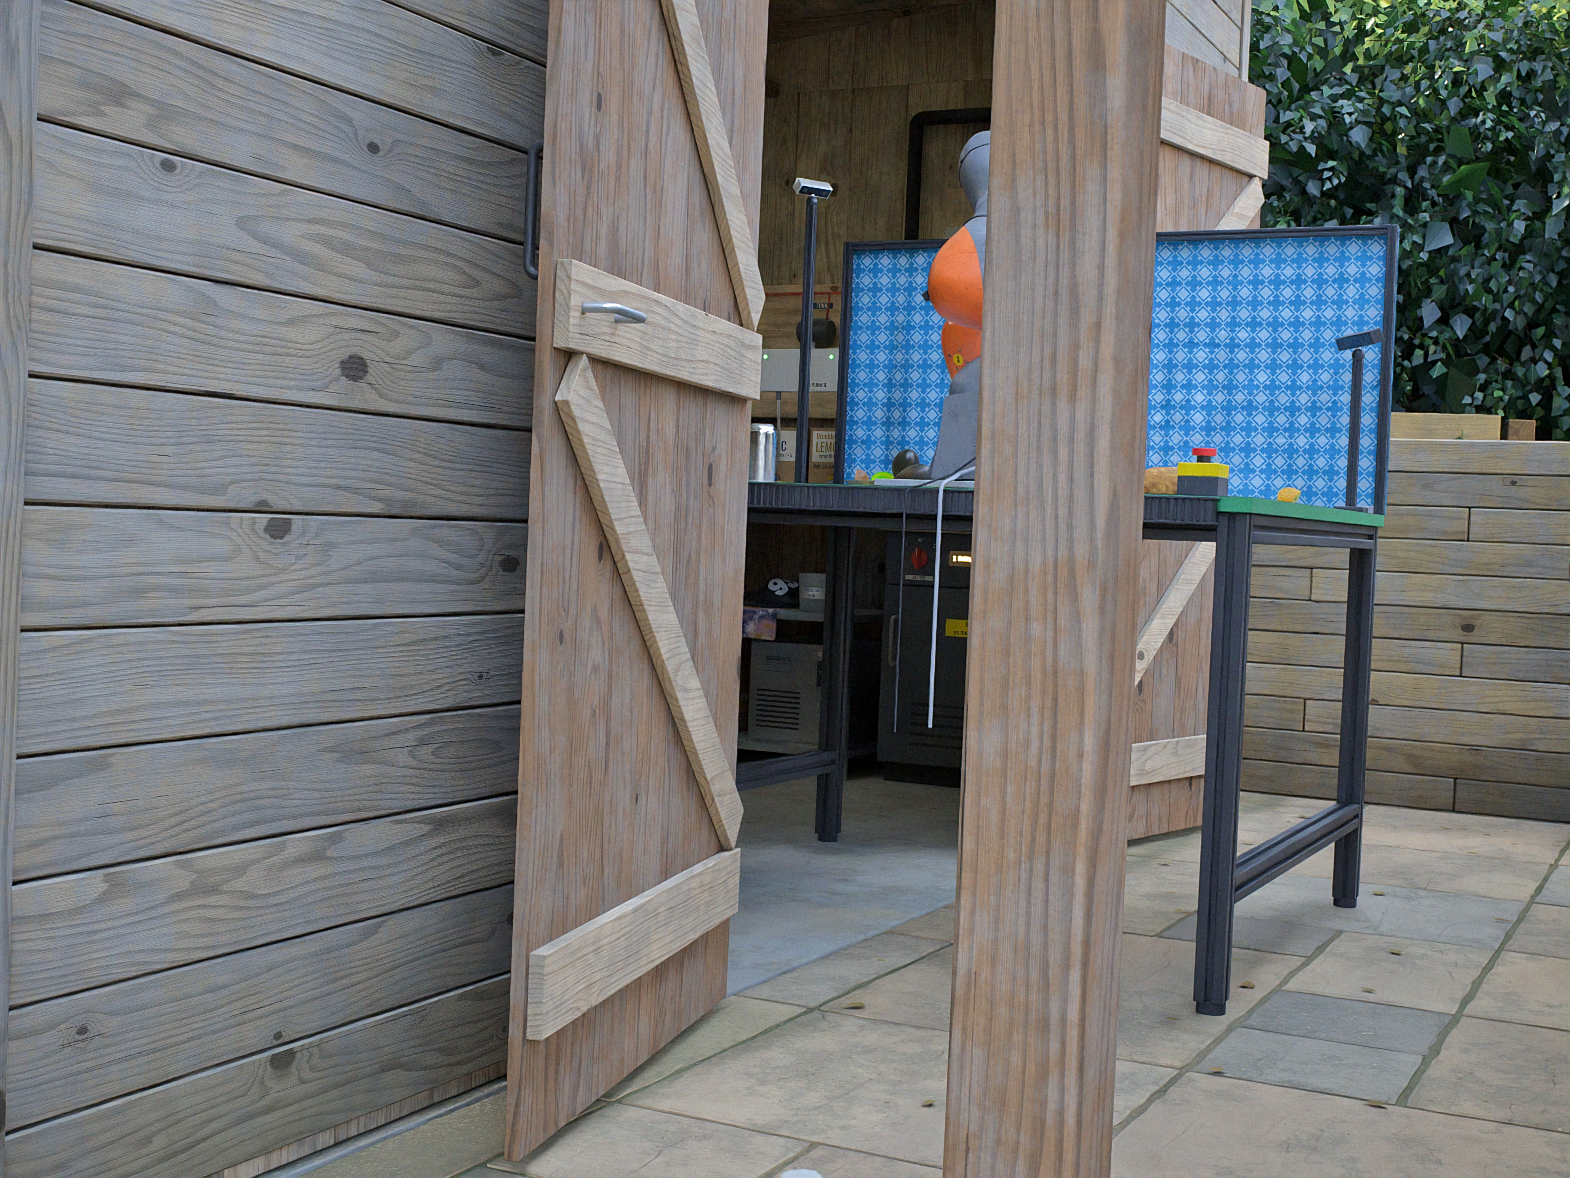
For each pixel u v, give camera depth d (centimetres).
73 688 185.8
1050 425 90.6
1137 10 90.0
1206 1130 248.9
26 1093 183.1
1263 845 345.4
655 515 254.8
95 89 184.4
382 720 228.8
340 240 217.2
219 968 205.9
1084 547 89.9
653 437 252.5
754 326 289.8
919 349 460.1
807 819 499.5
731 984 316.8
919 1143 239.0
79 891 187.6
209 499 201.0
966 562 568.3
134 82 188.8
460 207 237.0
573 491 225.4
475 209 239.8
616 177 234.2
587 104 223.6
